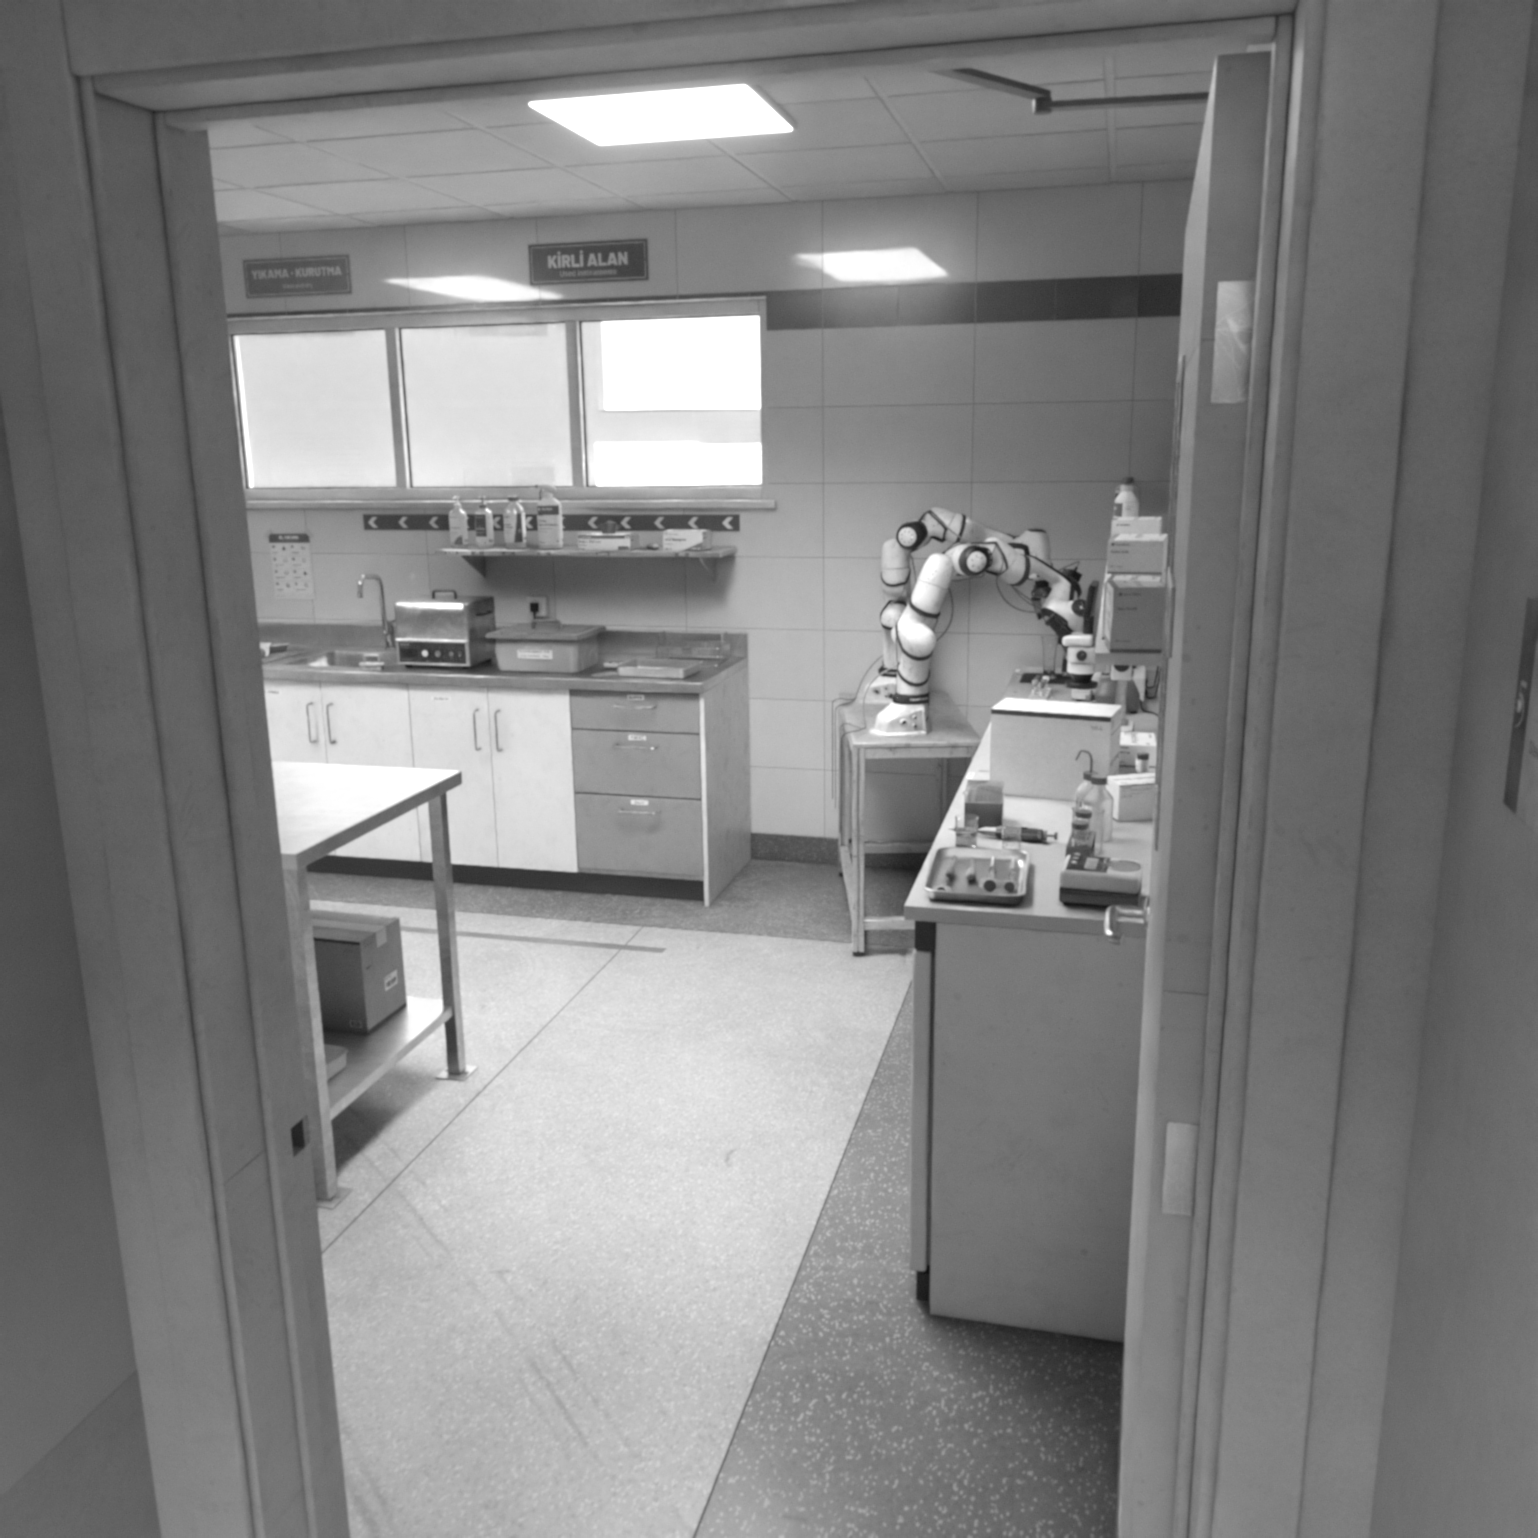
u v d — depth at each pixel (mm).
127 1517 1464
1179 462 1605
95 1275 1402
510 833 5437
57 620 1273
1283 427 968
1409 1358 1037
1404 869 1017
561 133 4026
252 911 1386
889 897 5371
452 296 5651
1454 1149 936
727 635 5670
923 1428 2480
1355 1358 1116
